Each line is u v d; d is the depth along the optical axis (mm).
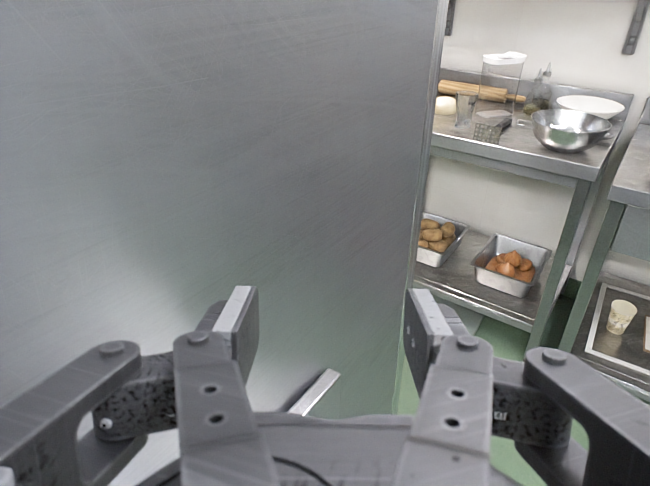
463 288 2049
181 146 300
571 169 1510
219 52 302
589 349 1730
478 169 2322
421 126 605
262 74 340
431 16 533
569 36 1869
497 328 2127
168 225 311
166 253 317
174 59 277
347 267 552
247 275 398
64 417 87
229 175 344
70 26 225
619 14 1750
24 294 246
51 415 86
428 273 2142
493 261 2192
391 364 809
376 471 75
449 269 2169
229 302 141
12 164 222
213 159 326
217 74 306
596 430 89
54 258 253
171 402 110
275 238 415
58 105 231
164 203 303
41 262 248
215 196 339
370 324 669
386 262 648
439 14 546
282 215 413
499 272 2021
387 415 90
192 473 62
